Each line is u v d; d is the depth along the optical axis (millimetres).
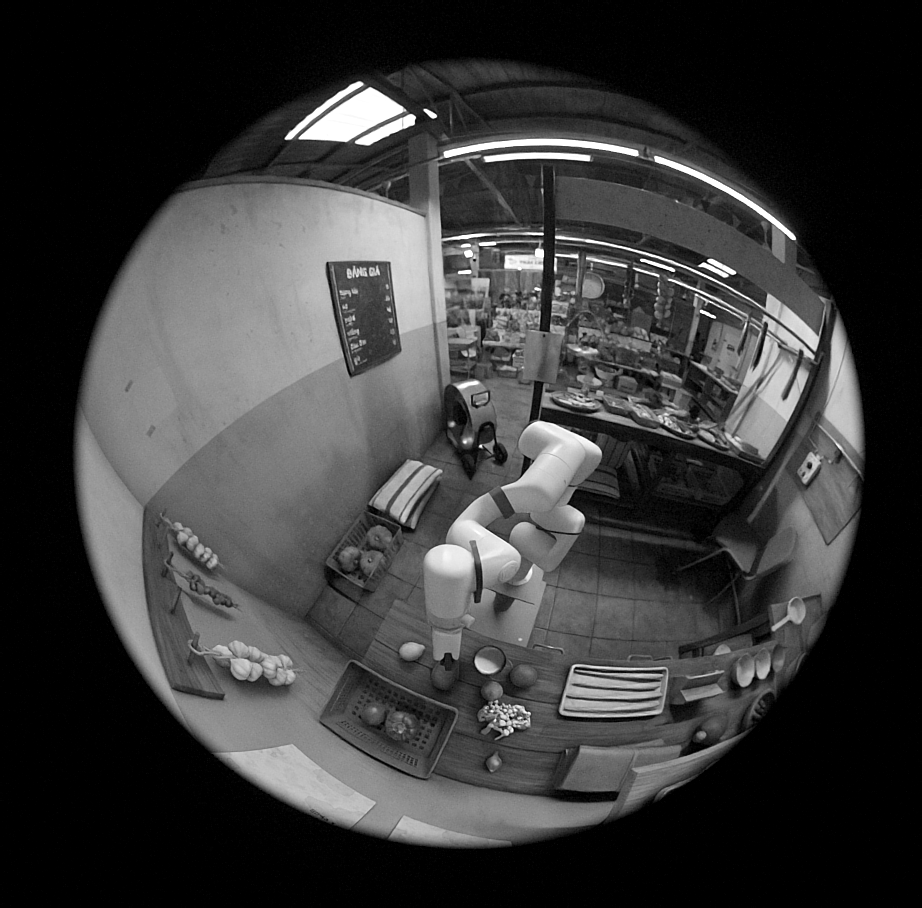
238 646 198
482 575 282
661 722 168
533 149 882
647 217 497
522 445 466
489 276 5601
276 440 845
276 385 782
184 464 412
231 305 446
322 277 792
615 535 1498
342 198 606
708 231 347
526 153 953
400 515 1498
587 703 297
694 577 1052
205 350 414
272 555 851
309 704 258
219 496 575
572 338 4600
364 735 226
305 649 603
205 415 482
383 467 1746
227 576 574
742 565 628
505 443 2465
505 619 1113
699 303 3395
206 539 498
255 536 756
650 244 4368
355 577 1324
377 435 1599
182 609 157
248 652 213
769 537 631
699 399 3305
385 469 1777
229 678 135
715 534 892
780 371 596
